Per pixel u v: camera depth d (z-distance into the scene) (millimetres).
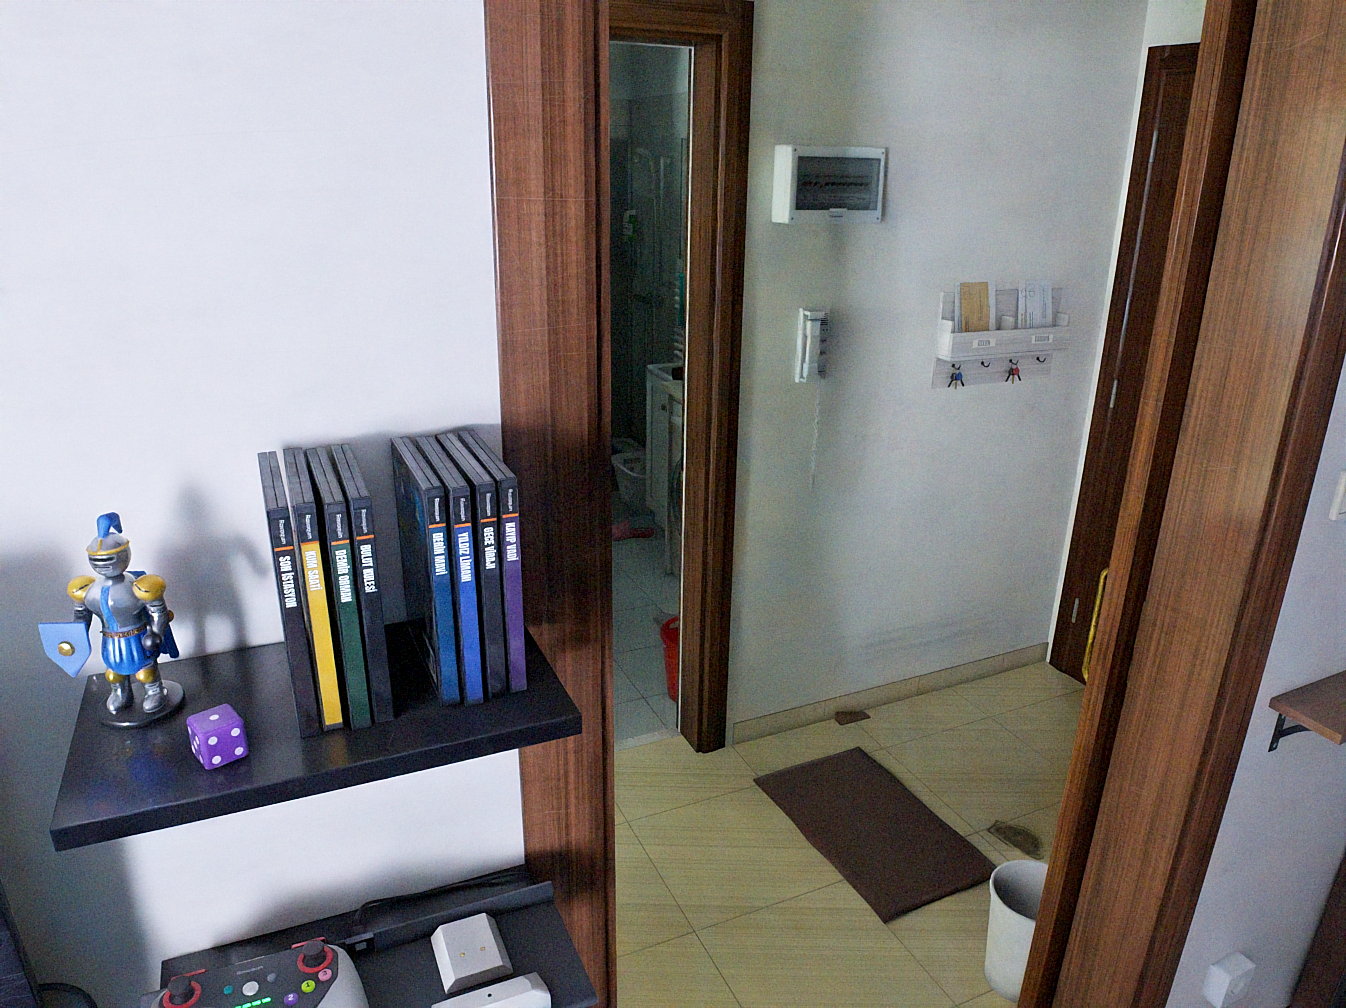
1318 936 1862
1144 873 1585
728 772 2907
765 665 3003
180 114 624
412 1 662
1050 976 1856
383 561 788
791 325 2638
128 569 704
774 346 2637
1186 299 1381
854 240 2636
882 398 2857
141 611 644
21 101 583
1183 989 1717
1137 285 2977
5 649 683
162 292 654
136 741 633
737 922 2324
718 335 2537
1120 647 1588
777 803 2752
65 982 785
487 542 654
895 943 2263
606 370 818
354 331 719
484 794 907
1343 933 1812
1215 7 1258
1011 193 2815
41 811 732
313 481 662
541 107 711
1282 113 1206
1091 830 1738
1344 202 1165
